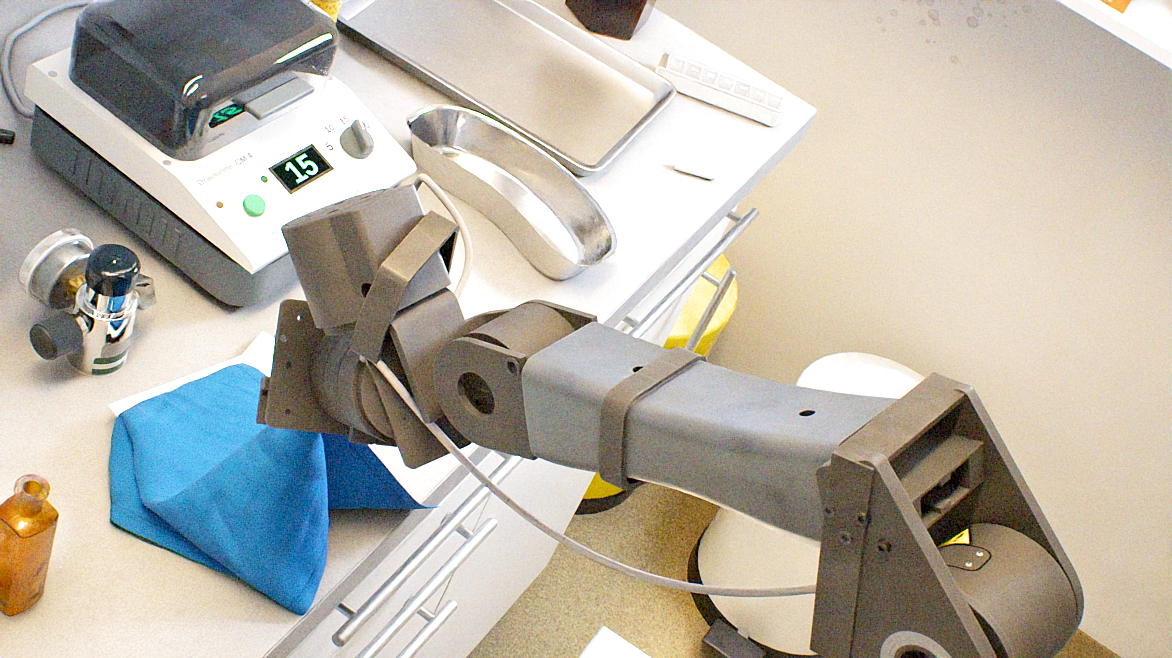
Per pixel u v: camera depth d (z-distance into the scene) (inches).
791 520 28.81
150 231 50.58
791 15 87.23
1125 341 86.73
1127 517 91.76
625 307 57.16
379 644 53.48
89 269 45.42
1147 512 90.98
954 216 88.15
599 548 96.09
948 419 29.00
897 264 91.27
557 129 61.61
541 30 65.54
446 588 66.79
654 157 62.36
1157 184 81.84
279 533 43.60
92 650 41.81
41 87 50.58
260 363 48.95
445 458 49.47
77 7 58.19
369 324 34.38
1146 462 89.53
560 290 55.90
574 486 80.15
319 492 43.88
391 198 34.53
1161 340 85.71
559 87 63.38
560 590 93.22
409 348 34.42
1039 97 82.69
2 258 49.52
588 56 65.29
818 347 96.52
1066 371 89.28
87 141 50.51
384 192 35.21
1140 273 84.51
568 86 63.60
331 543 46.18
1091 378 88.75
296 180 51.08
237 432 46.76
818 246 93.22
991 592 27.54
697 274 63.70
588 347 32.31
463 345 32.82
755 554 90.52
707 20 89.83
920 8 83.53
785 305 96.25
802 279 94.81
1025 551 28.44
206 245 49.46
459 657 81.39
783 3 87.12
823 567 28.09
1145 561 92.54
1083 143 82.70
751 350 99.02
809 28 87.07
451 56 62.65
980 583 27.64
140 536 44.48
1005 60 82.64
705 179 62.39
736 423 29.39
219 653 42.83
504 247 56.50
